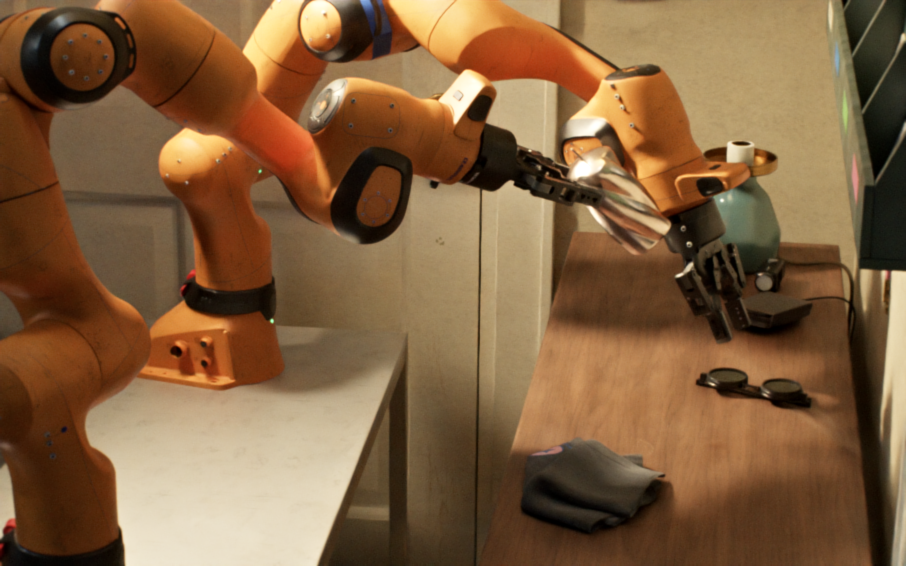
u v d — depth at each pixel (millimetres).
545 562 2210
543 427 2553
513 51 2736
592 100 2641
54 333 2198
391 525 3399
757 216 3087
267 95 2941
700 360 2771
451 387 3483
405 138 2373
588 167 2493
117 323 2253
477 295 3426
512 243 3374
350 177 2357
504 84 3294
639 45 3263
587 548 2242
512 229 3367
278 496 2735
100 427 2942
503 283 3397
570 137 2642
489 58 2730
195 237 3072
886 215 1924
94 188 3457
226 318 3079
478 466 3521
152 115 3404
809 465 2452
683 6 3235
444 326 3451
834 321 2917
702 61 3258
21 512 2254
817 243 3324
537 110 3300
